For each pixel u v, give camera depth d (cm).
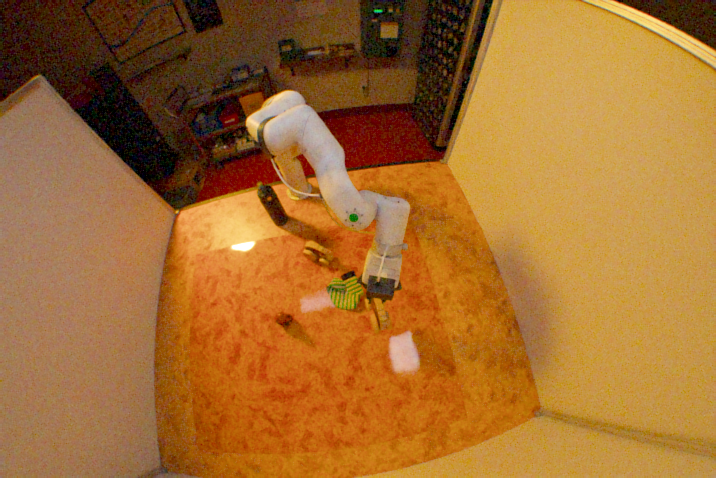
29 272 26.7
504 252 79.3
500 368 67.8
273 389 67.1
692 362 15.7
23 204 25.3
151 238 81.8
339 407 64.8
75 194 42.7
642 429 22.5
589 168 36.7
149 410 56.9
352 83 221.1
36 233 29.4
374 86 229.0
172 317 77.3
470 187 94.6
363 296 81.4
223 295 81.9
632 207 28.1
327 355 72.5
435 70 168.4
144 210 78.1
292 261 87.9
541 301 61.3
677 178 17.8
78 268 43.1
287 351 73.0
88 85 97.2
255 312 79.1
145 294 73.3
